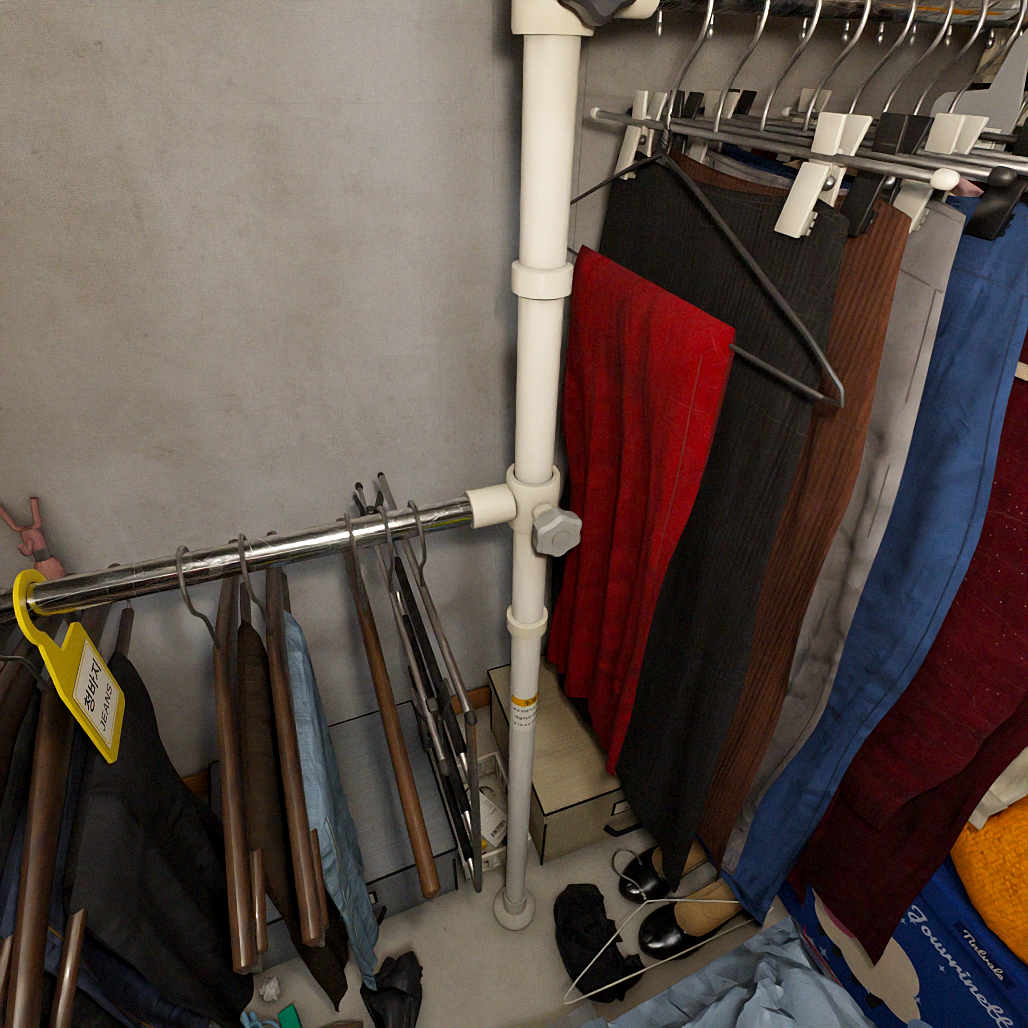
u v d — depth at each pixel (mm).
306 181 689
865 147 380
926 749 536
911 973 834
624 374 468
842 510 408
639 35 725
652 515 480
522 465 492
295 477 899
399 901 1036
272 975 989
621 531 546
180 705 1076
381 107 674
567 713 1157
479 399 935
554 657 818
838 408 392
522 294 405
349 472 927
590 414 543
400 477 965
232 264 710
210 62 602
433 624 503
